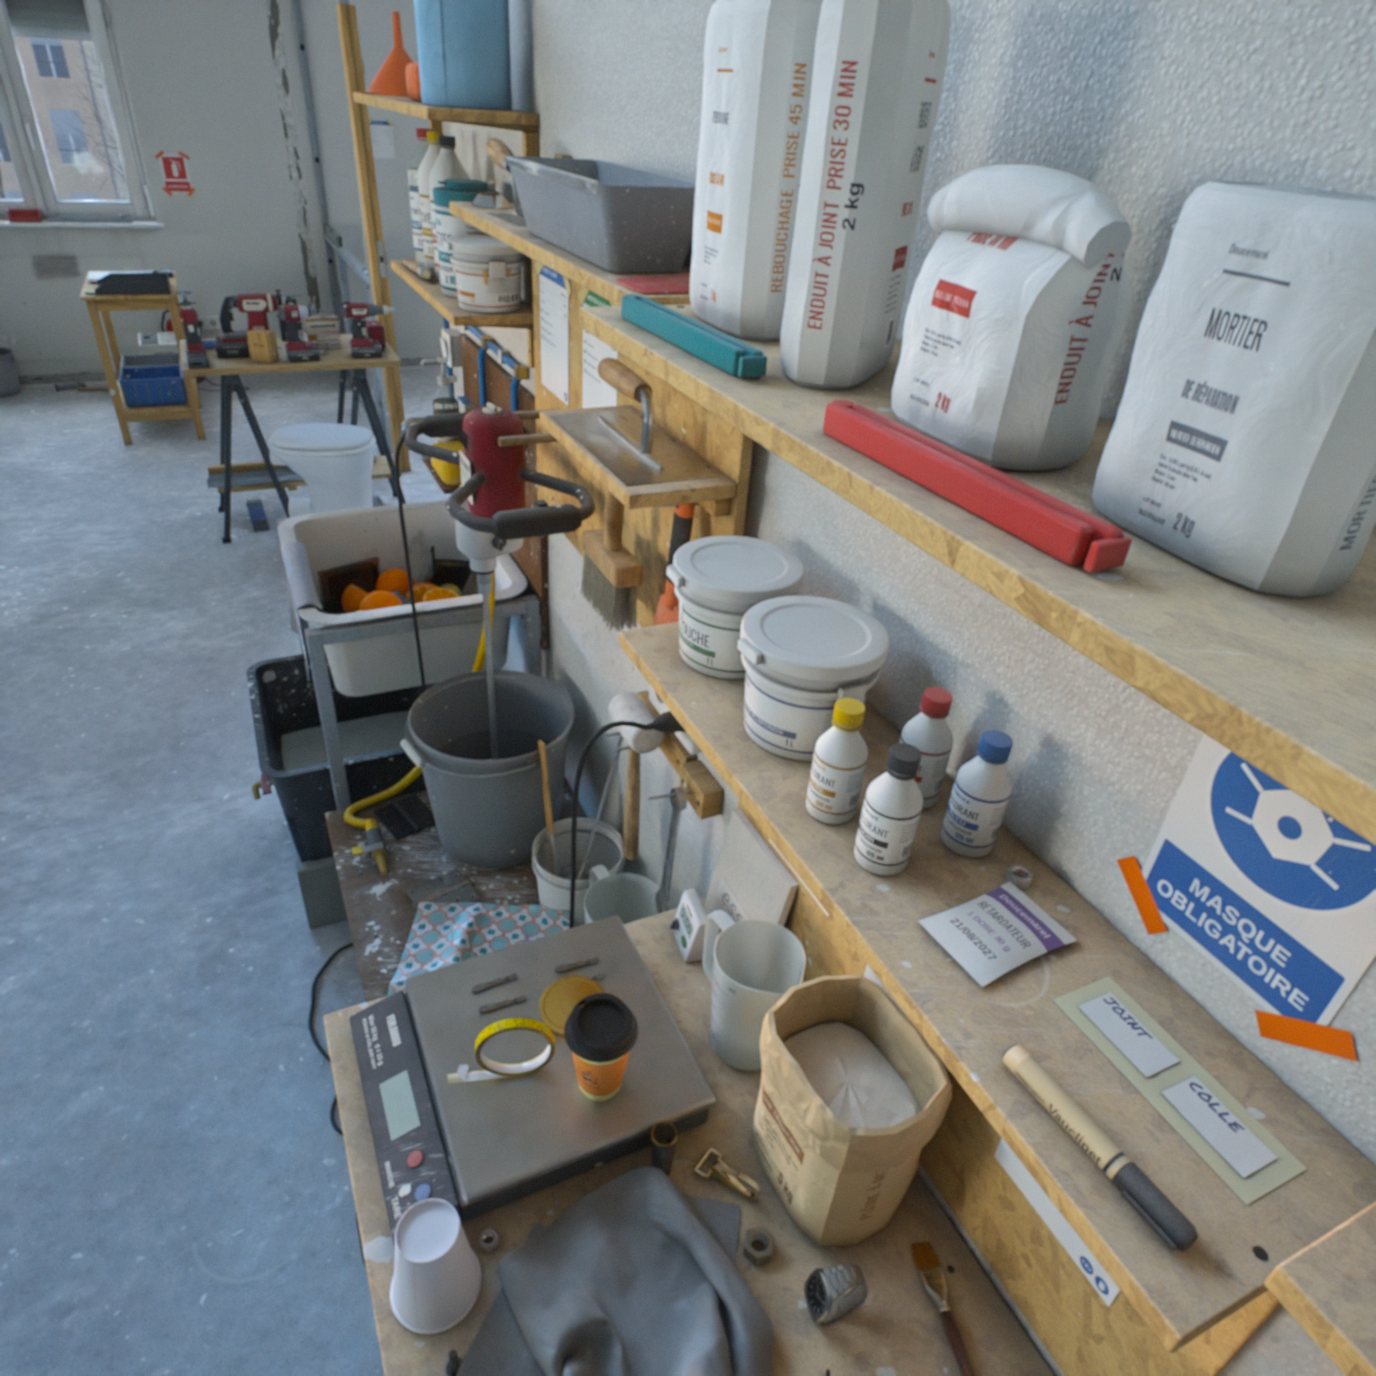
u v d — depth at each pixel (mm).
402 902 1835
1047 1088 590
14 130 5338
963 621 834
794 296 652
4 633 3413
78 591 3711
